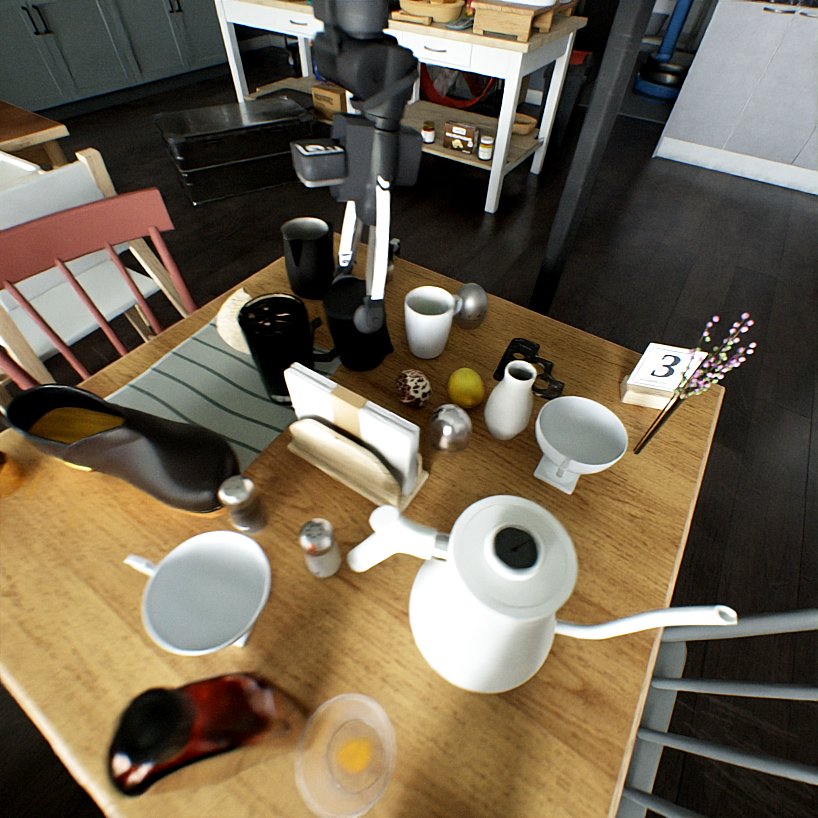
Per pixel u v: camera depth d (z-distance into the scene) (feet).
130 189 8.486
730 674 3.476
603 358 2.259
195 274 6.743
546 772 1.196
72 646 1.359
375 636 1.400
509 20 6.199
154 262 3.453
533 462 1.839
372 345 2.015
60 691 1.284
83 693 1.282
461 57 6.877
